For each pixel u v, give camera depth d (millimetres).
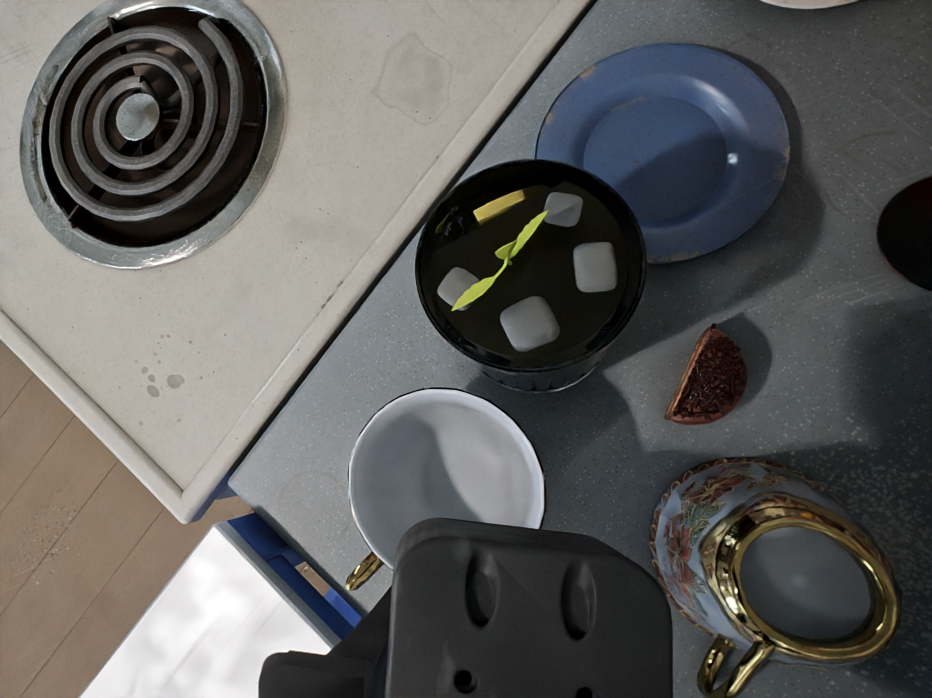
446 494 380
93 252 488
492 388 393
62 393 476
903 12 366
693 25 394
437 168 424
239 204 461
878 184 356
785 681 334
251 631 379
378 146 442
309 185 452
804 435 347
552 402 383
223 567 390
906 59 362
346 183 444
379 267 426
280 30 477
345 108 453
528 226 248
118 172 503
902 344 342
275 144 461
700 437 360
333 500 409
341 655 224
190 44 479
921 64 360
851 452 341
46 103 524
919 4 365
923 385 338
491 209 259
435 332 408
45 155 520
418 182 430
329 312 429
